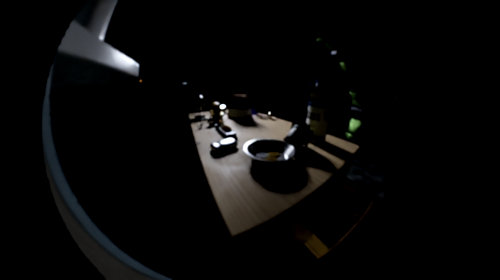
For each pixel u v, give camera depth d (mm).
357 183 290
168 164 1717
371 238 362
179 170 1602
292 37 2201
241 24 2279
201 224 847
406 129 606
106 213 416
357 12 757
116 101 1226
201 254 571
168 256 475
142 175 1348
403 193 495
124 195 841
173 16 1544
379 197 191
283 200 145
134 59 1964
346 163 218
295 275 378
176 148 2285
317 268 377
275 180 187
